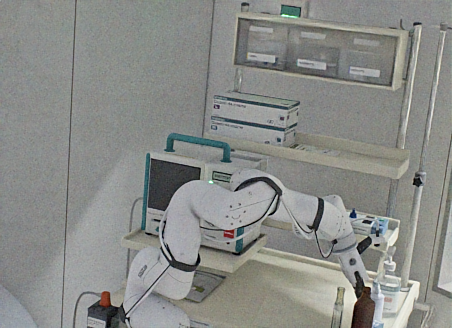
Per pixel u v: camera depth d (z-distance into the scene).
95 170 3.219
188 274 1.835
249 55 2.458
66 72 3.029
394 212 2.760
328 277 2.577
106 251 3.353
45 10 2.914
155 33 3.241
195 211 1.855
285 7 3.035
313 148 2.493
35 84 2.961
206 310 2.258
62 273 3.240
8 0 2.816
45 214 3.123
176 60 3.340
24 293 3.151
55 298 3.249
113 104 3.197
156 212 2.389
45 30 2.933
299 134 2.555
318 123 2.995
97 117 3.165
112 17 3.097
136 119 3.285
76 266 3.275
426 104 2.621
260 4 3.176
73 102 3.080
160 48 3.274
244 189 1.810
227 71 3.364
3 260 3.056
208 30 3.407
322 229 1.993
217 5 3.375
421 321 2.717
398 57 2.290
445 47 2.546
